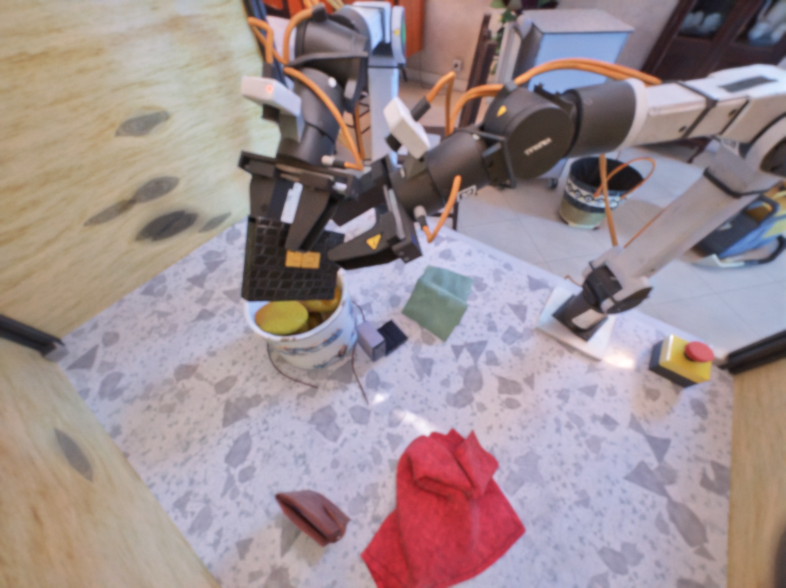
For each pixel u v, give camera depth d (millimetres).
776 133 248
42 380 505
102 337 621
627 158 2283
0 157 450
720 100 237
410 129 222
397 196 284
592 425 504
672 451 479
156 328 632
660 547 410
